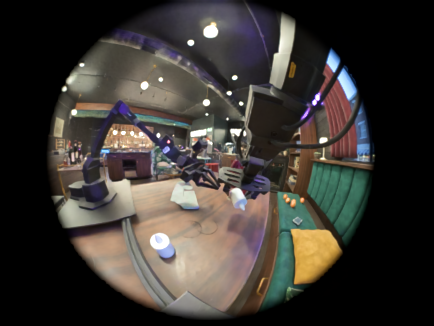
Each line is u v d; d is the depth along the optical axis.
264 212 0.255
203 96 3.061
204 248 0.125
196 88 2.469
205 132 5.508
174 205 0.306
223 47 0.697
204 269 0.063
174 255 0.088
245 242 0.135
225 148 6.226
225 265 0.073
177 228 0.184
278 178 1.790
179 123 5.751
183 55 0.832
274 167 1.884
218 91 2.240
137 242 0.077
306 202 0.512
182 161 0.280
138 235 0.103
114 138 3.443
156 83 1.772
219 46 0.678
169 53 0.636
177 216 0.241
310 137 0.583
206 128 5.455
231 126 6.346
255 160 0.154
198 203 0.349
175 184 0.536
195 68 1.245
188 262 0.077
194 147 0.269
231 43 0.553
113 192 0.180
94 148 0.097
